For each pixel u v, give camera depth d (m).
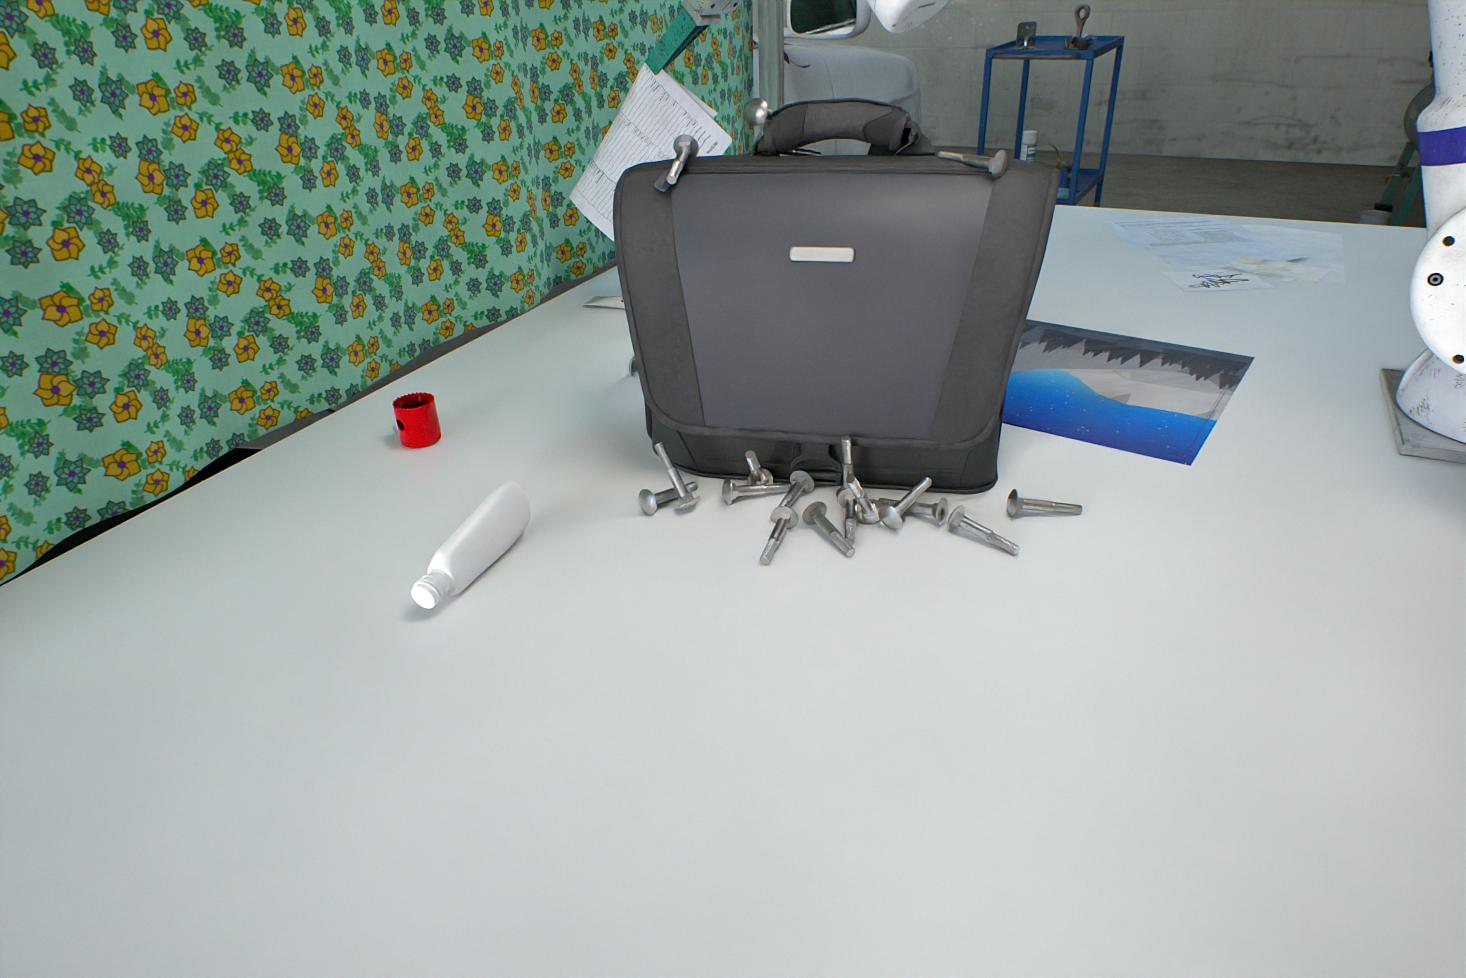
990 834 0.555
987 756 0.608
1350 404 1.038
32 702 0.687
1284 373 1.117
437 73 1.207
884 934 0.501
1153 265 1.502
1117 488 0.898
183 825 0.583
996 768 0.599
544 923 0.514
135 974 0.497
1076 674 0.673
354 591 0.795
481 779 0.607
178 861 0.559
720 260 0.869
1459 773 0.582
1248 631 0.707
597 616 0.753
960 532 0.841
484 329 1.571
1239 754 0.602
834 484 0.912
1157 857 0.537
